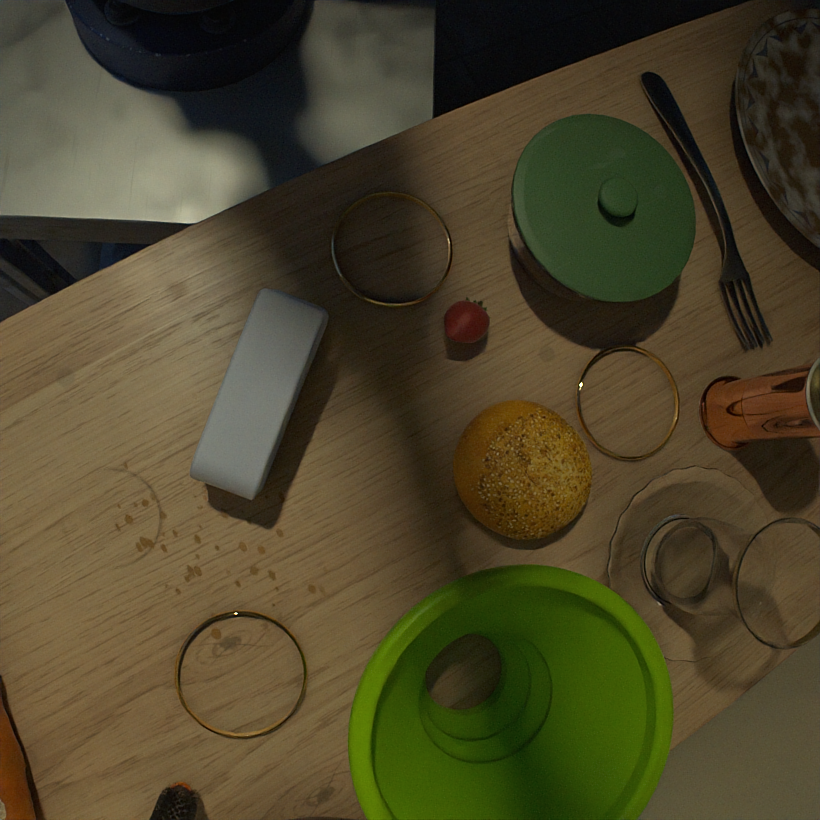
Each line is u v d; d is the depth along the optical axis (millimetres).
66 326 334
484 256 381
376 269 368
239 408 298
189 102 459
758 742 366
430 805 274
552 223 336
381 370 364
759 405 347
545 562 370
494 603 287
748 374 407
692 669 381
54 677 316
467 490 345
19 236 471
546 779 294
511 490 335
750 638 391
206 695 330
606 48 1277
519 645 330
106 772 316
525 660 338
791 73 433
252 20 426
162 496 336
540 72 1242
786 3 448
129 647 325
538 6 1258
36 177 434
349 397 359
